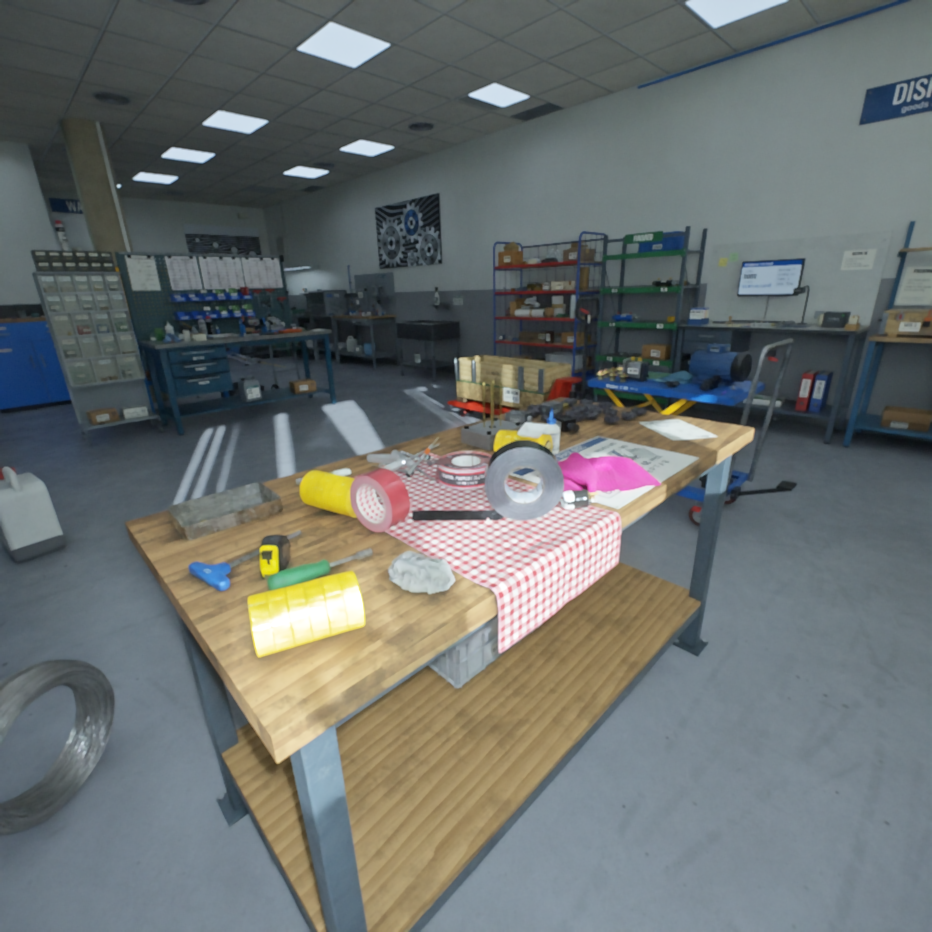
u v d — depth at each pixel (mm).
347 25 3626
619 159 5182
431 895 922
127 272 4793
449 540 915
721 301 4799
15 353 5994
